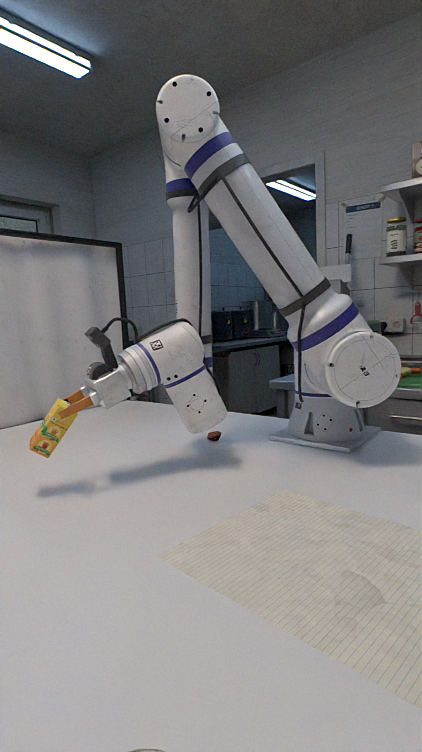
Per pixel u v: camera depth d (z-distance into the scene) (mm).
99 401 849
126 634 475
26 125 3109
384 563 582
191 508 780
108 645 460
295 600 517
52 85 2605
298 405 1154
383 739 345
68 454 1139
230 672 418
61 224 3574
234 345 4466
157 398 3553
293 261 882
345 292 2108
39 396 1595
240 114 2789
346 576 558
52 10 1983
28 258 1525
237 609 507
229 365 4435
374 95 2284
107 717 377
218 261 5191
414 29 2133
